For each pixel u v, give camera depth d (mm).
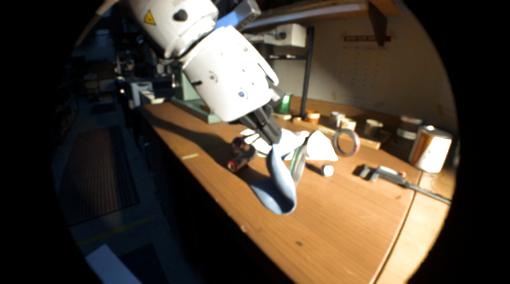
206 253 633
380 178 363
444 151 355
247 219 259
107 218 1245
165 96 1681
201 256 622
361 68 689
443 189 318
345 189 330
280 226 249
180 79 874
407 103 594
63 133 2549
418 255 190
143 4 157
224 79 216
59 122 2889
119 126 3261
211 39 188
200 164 400
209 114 673
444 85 477
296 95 977
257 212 273
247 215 267
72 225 1103
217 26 236
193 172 370
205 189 326
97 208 1320
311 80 886
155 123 669
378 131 582
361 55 676
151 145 826
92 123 3425
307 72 736
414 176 371
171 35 175
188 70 224
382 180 358
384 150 502
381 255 201
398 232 236
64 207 1246
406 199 299
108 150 2304
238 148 358
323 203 294
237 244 1143
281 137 301
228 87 222
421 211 267
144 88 1601
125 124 3285
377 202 295
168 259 1009
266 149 478
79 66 6756
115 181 1686
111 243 1052
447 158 458
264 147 473
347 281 175
